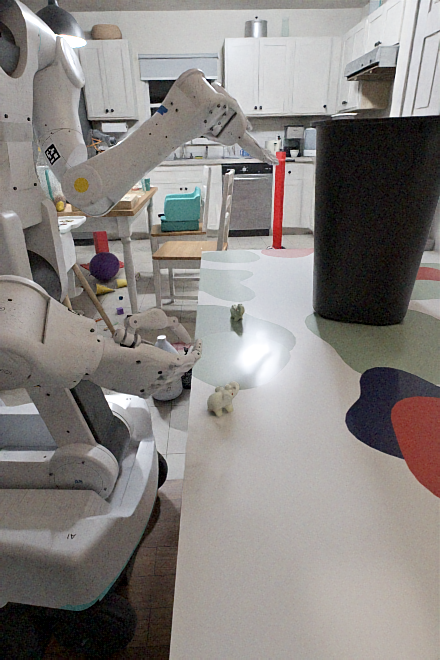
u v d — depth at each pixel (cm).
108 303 291.8
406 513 39.6
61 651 90.0
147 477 95.1
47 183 210.1
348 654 28.8
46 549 72.6
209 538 37.5
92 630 83.4
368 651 28.9
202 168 450.5
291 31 448.7
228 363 67.6
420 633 29.9
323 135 68.9
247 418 53.9
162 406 174.2
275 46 428.0
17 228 65.1
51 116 77.2
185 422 163.8
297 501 41.2
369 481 43.4
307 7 435.5
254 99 448.1
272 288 102.5
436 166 65.0
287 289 101.5
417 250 72.5
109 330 248.4
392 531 37.8
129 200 213.6
